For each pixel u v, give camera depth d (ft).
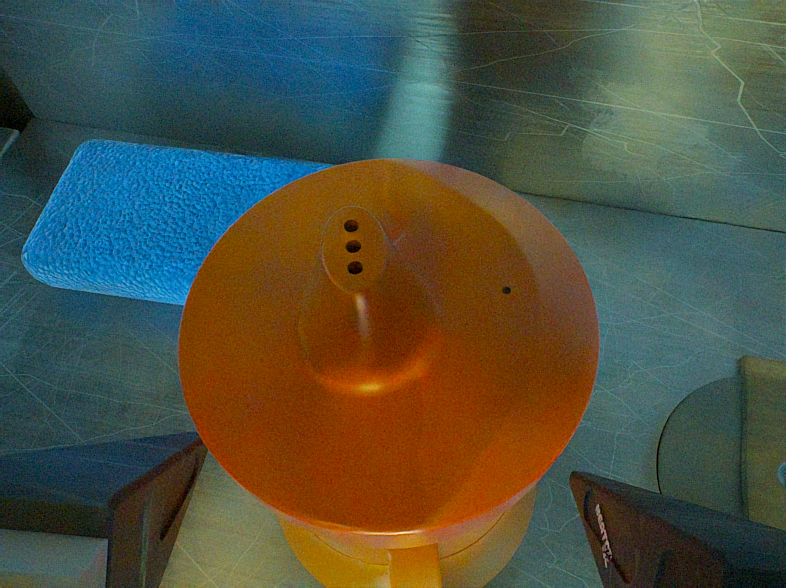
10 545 0.256
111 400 0.812
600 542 0.418
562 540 0.707
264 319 0.445
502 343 0.411
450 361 0.416
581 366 0.414
